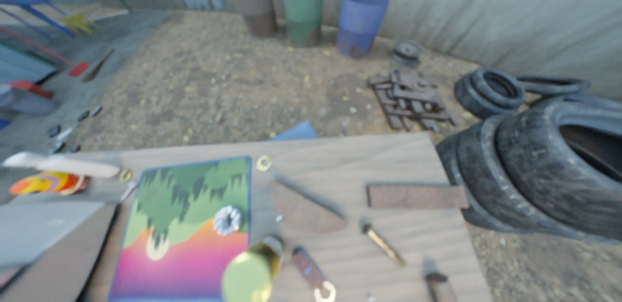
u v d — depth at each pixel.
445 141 0.944
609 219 0.374
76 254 0.195
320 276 0.217
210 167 0.308
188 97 1.361
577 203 0.398
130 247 0.236
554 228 0.472
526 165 0.491
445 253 0.225
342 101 1.269
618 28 0.936
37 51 2.165
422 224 0.248
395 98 1.164
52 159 0.209
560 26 0.991
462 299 0.194
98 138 1.181
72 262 0.191
